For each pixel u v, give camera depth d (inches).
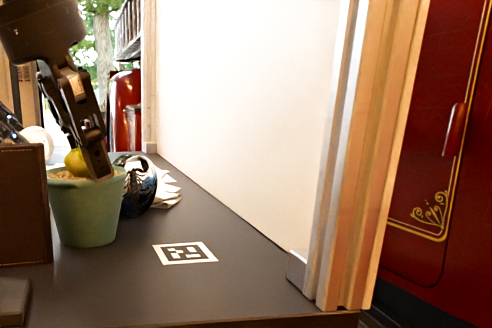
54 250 17.42
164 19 34.98
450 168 25.94
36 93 296.69
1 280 13.71
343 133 10.62
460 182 25.46
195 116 27.67
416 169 28.24
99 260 16.25
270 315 12.00
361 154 10.56
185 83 29.64
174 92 33.01
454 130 24.21
